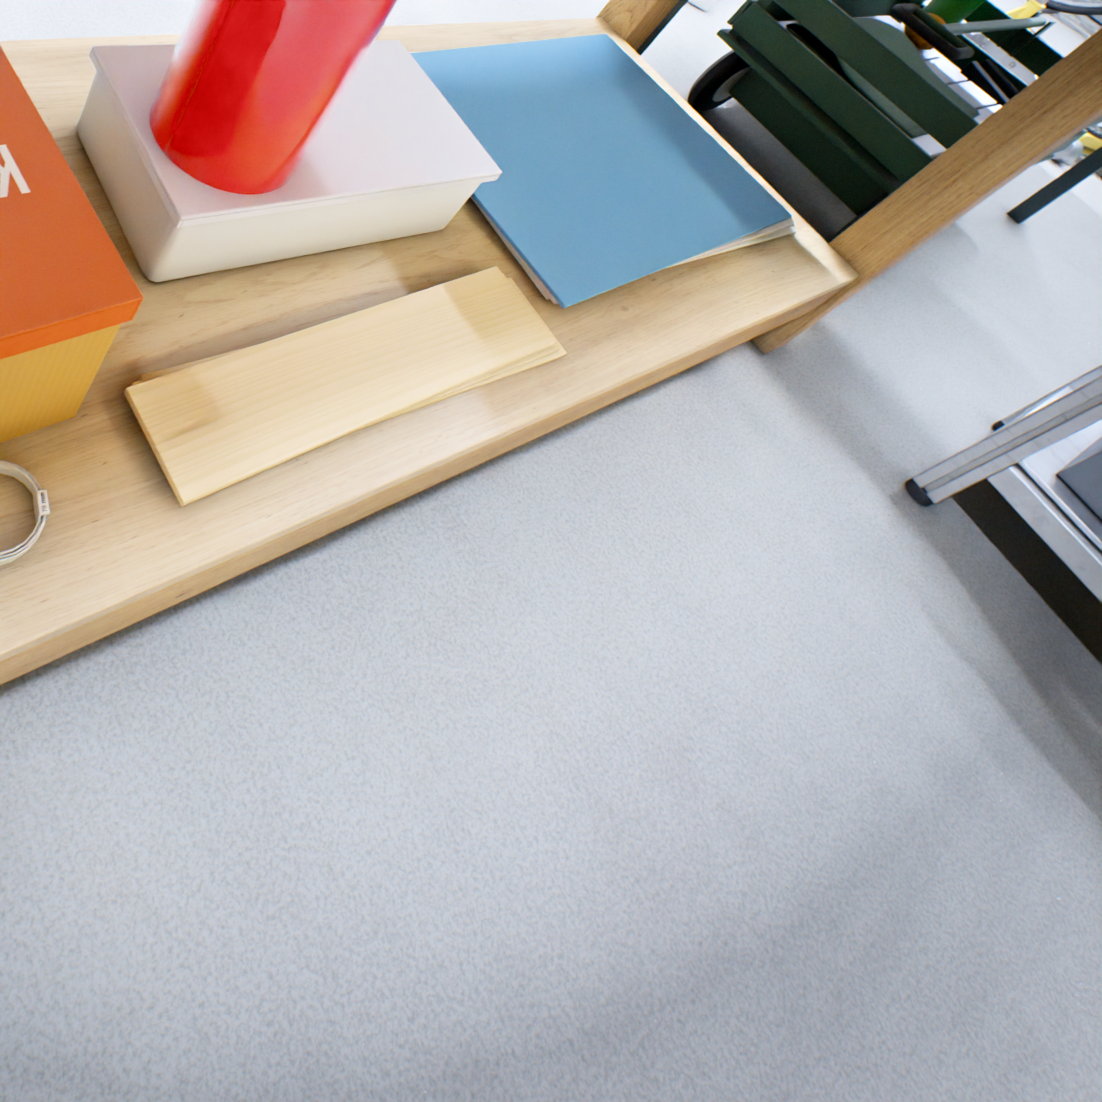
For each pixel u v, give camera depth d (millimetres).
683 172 1288
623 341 1012
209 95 726
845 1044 792
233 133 737
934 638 1159
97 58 843
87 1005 627
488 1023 706
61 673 760
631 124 1328
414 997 699
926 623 1172
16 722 725
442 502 1020
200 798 736
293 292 877
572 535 1056
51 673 758
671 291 1111
